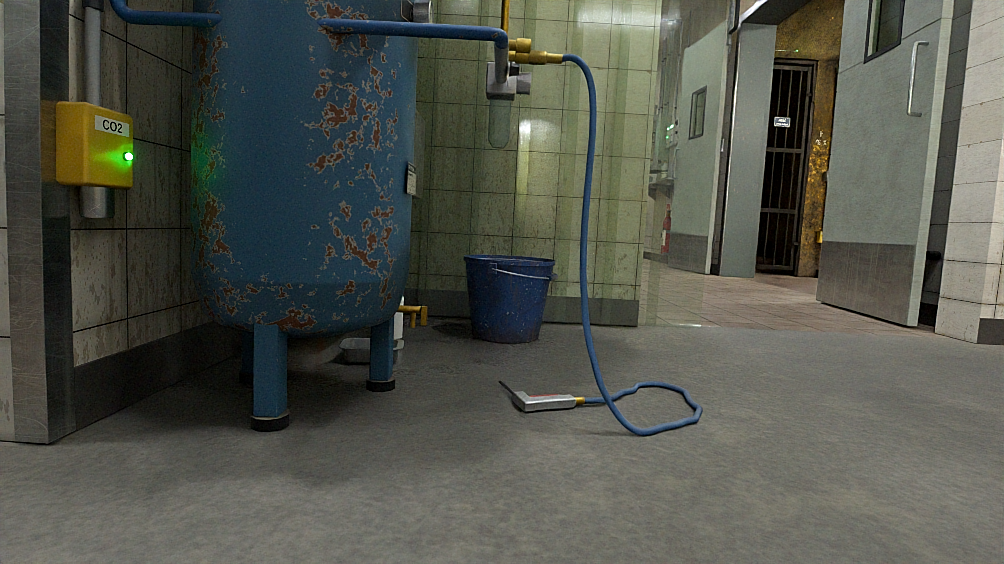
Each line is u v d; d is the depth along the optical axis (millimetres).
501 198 1896
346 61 802
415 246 1910
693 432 928
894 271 2339
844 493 725
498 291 1522
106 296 837
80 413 788
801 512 668
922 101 2212
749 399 1136
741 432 939
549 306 1928
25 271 707
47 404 725
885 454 867
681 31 6022
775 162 5764
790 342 1800
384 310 927
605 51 1850
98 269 817
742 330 1988
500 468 752
